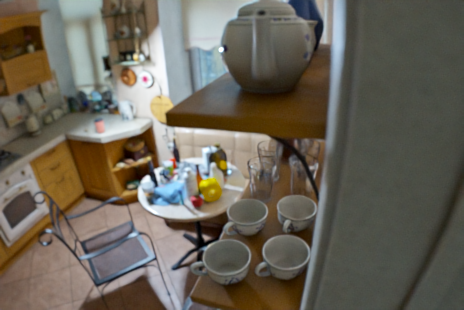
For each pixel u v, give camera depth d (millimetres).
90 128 2837
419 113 154
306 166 383
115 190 2993
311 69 511
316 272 249
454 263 178
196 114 321
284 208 685
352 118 171
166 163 2209
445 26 126
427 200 177
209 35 2666
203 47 2743
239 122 308
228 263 568
